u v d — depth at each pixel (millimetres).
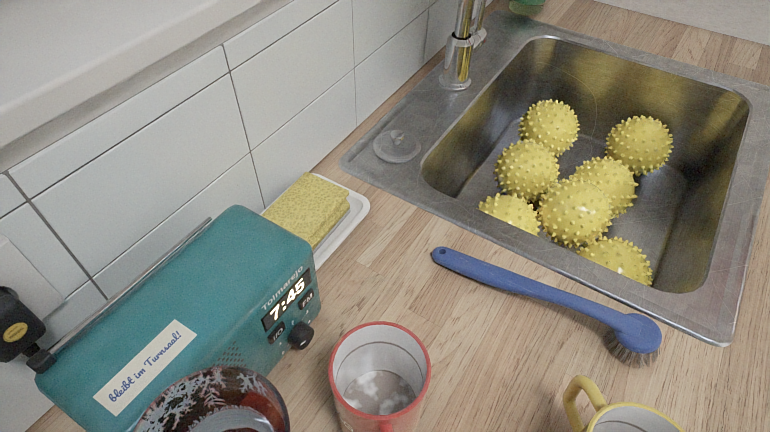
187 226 509
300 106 587
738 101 803
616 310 496
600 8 984
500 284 535
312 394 473
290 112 575
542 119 878
